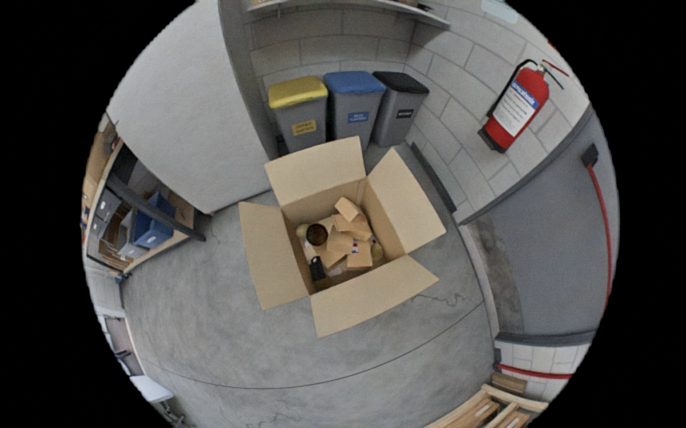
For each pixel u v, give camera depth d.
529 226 0.519
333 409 0.561
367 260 0.841
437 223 0.510
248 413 0.441
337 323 0.417
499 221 0.726
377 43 0.633
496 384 0.495
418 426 0.465
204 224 0.916
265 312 0.771
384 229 0.771
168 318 0.607
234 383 0.545
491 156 0.603
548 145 0.264
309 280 0.704
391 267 0.584
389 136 1.106
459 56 0.430
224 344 0.653
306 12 0.334
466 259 0.943
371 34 0.560
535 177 0.412
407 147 1.250
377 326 0.787
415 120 1.057
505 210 0.666
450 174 0.953
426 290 0.867
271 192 1.030
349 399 0.600
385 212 0.692
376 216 0.811
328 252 0.851
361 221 0.883
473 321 0.790
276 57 0.566
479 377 0.606
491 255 0.830
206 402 0.363
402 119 0.966
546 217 0.401
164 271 0.739
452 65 0.512
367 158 1.171
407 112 0.909
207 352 0.598
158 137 0.281
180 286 0.732
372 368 0.692
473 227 0.954
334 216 0.852
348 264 0.826
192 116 0.336
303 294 0.539
